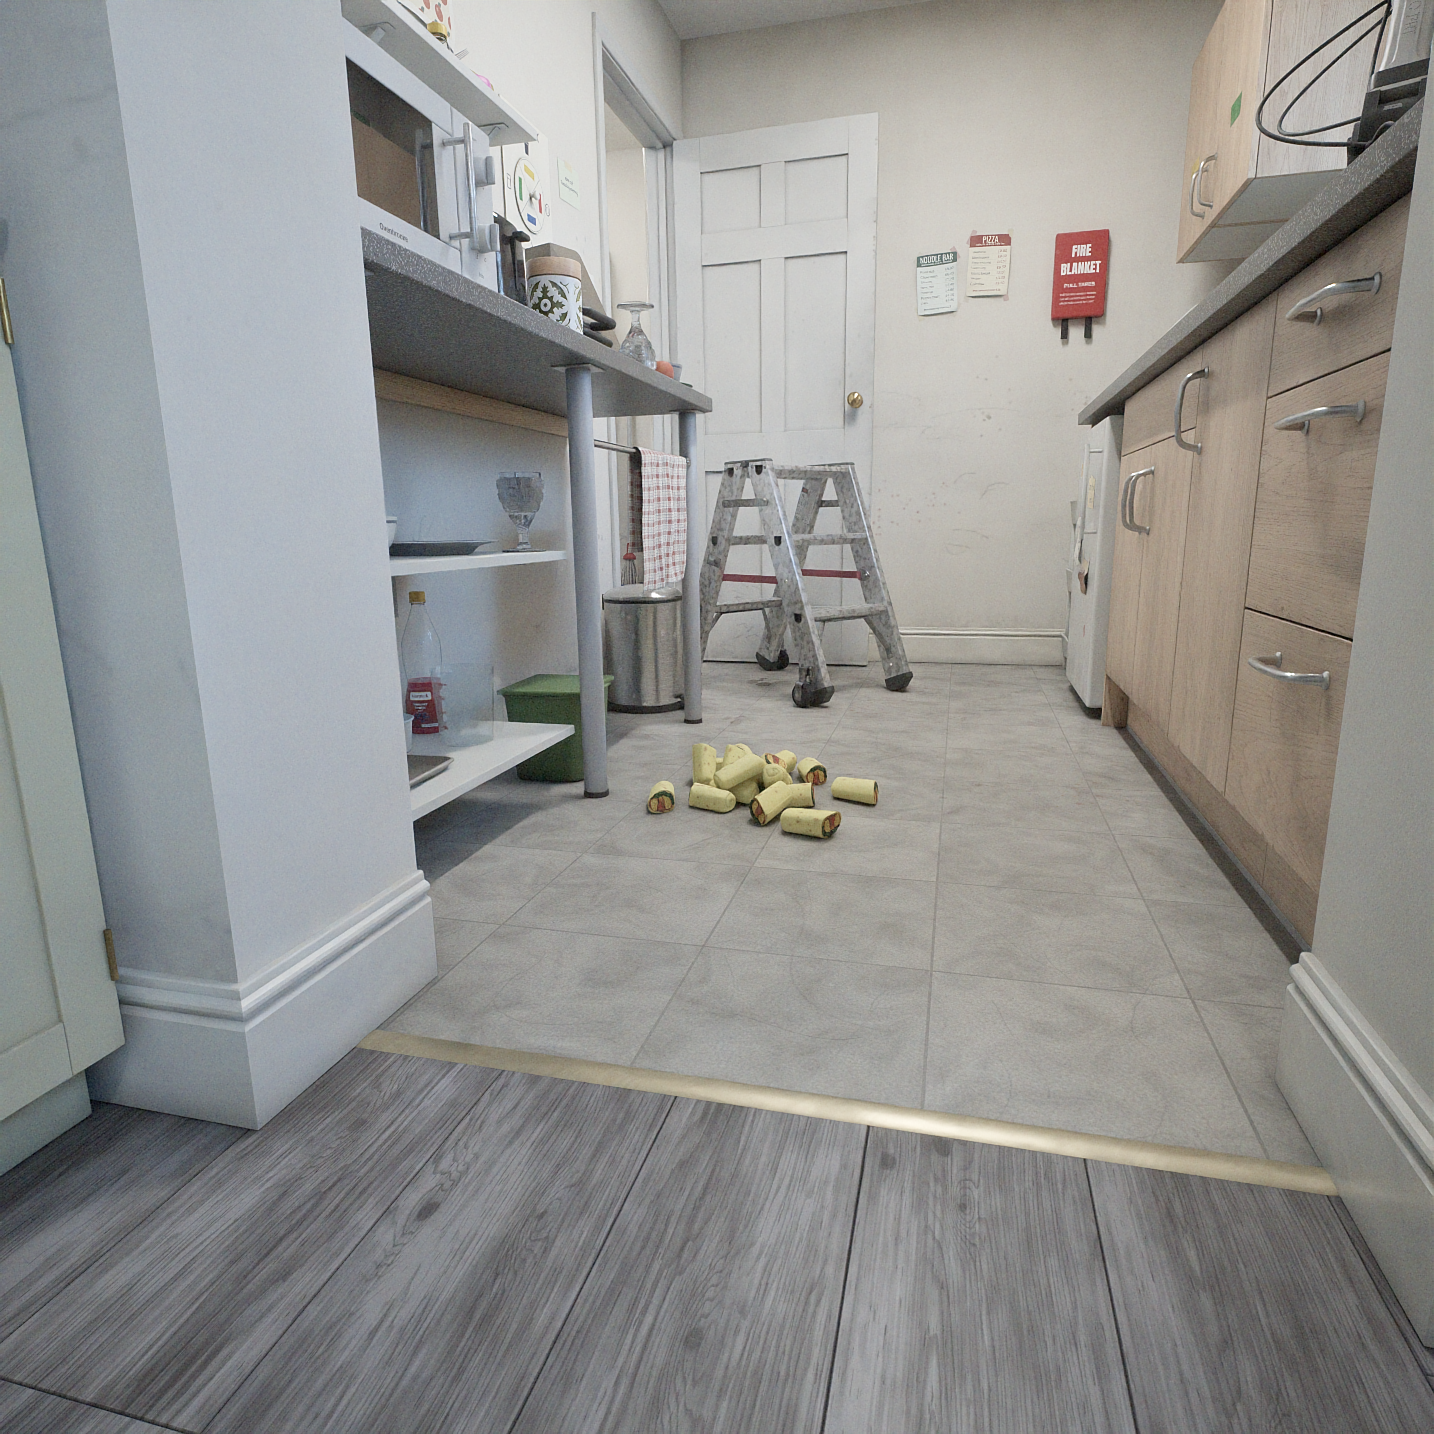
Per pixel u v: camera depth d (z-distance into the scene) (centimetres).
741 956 121.5
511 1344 64.3
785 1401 59.8
